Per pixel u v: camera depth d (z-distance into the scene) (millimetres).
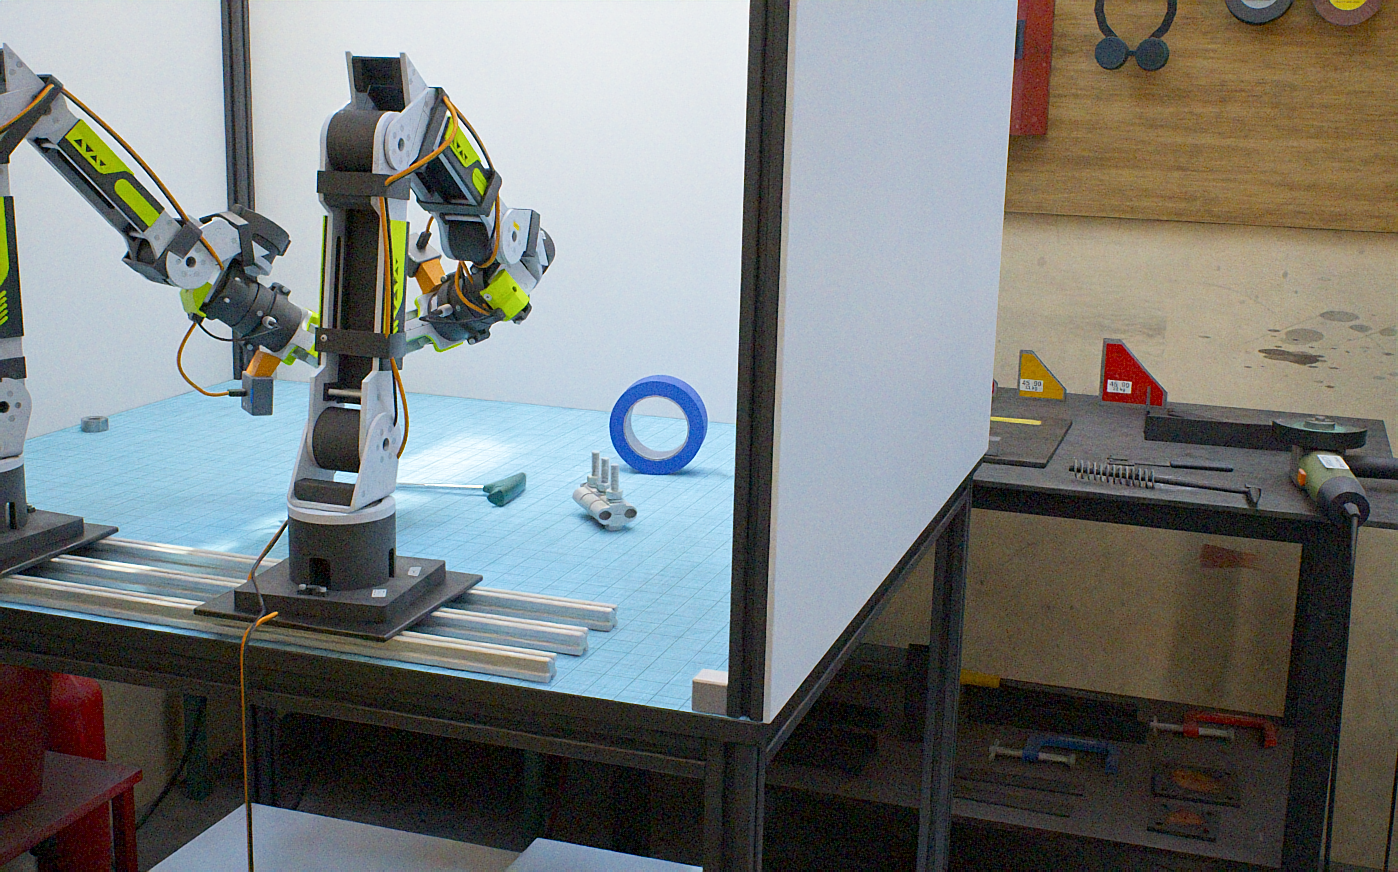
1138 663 3187
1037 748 2767
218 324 2549
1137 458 2547
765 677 1309
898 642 3333
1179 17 2913
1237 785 2685
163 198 2393
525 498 1958
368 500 1482
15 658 1556
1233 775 2723
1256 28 2877
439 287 1806
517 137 2401
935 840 2364
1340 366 2965
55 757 2664
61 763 2642
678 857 3086
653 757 1366
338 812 3228
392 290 1467
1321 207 2902
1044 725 2899
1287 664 3099
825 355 1371
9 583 1543
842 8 1316
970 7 1836
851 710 2895
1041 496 2434
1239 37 2889
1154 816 2565
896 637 3332
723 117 2300
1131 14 2937
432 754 3506
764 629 1301
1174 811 2585
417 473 2059
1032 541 3205
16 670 2399
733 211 2322
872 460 1581
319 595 1457
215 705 3435
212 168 2497
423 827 3176
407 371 2534
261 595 1463
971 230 1981
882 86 1472
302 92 2495
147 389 2401
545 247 1793
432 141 1519
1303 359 2981
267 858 2543
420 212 2474
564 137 2379
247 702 1401
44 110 1580
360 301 1521
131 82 2303
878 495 1623
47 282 2182
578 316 2427
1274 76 2883
